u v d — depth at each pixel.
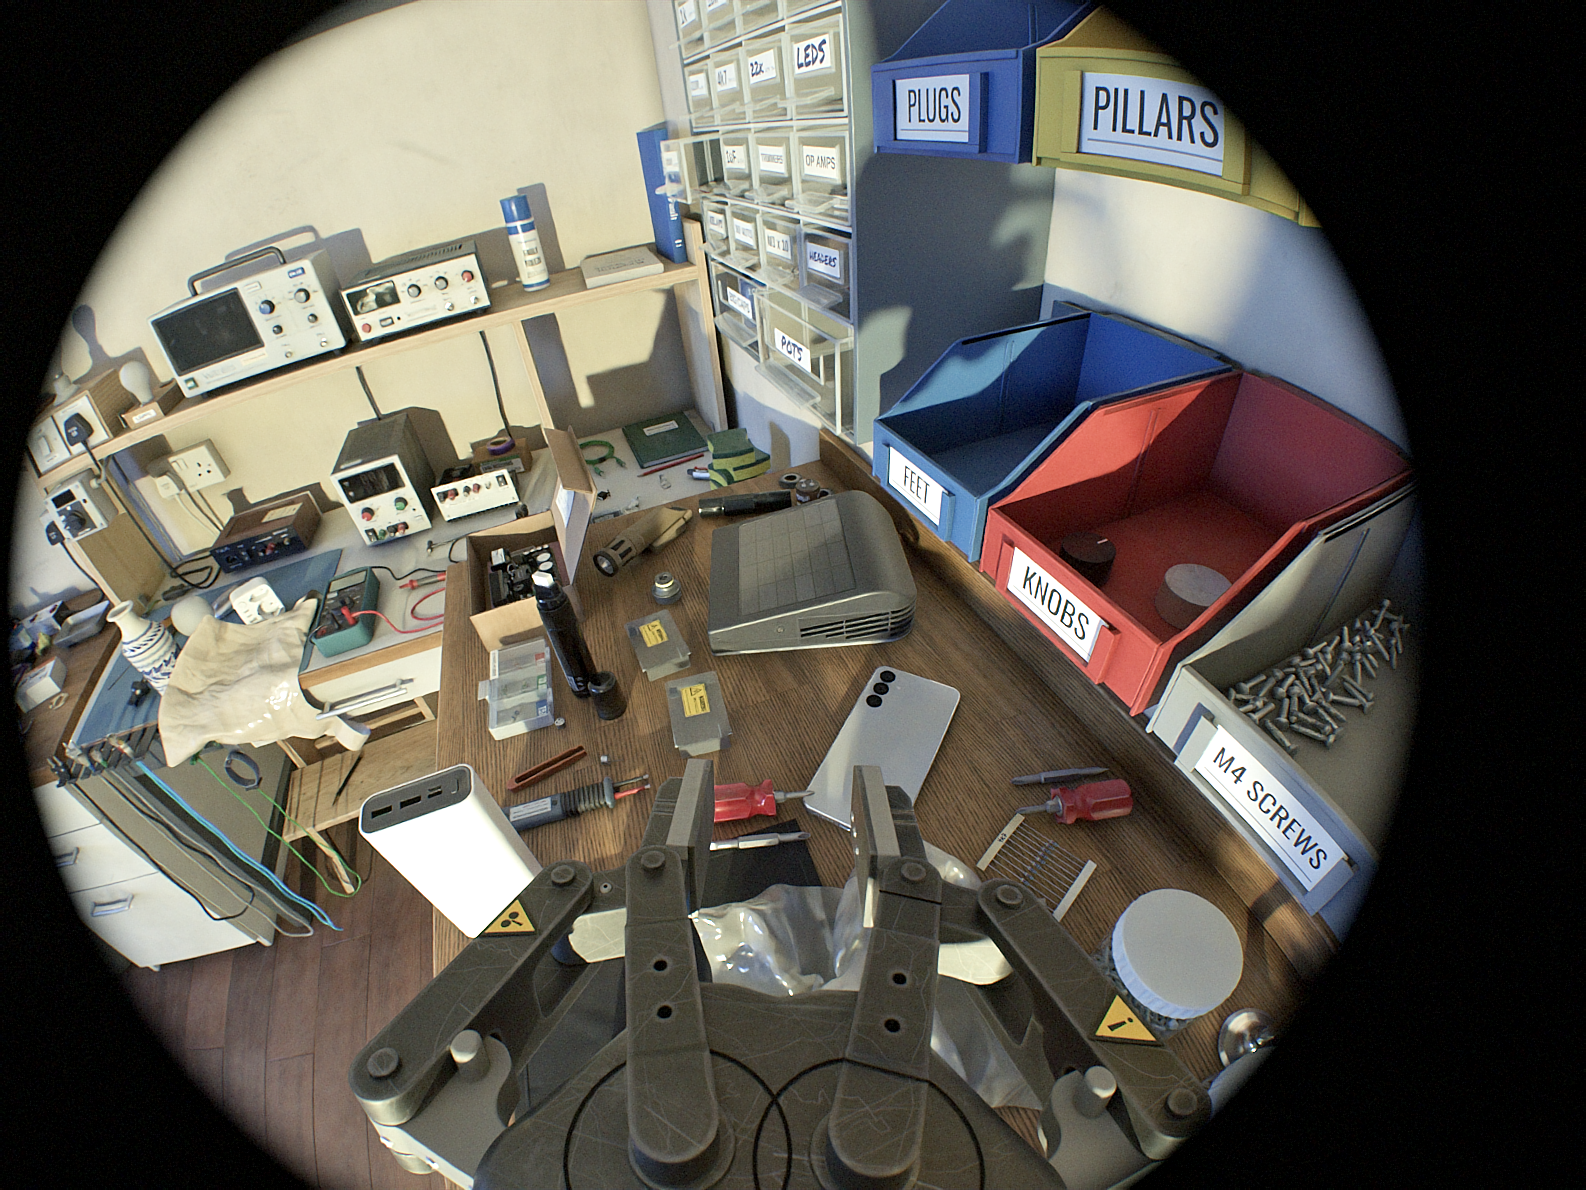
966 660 0.567
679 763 0.525
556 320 1.307
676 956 0.102
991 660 0.563
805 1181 0.073
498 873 0.390
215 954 1.320
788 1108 0.082
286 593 1.117
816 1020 0.096
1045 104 0.177
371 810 0.345
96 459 0.929
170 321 0.875
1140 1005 0.324
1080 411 0.277
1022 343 0.366
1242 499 0.307
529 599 0.641
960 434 0.394
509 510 1.231
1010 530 0.274
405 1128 0.083
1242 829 0.185
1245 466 0.299
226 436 1.219
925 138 0.238
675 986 0.097
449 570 0.802
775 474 0.874
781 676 0.584
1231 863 0.371
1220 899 0.371
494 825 0.367
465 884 0.386
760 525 0.699
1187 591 0.251
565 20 0.980
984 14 0.247
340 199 1.044
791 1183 0.072
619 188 1.188
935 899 0.118
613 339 1.368
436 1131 0.083
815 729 0.532
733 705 0.565
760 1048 0.092
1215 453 0.313
